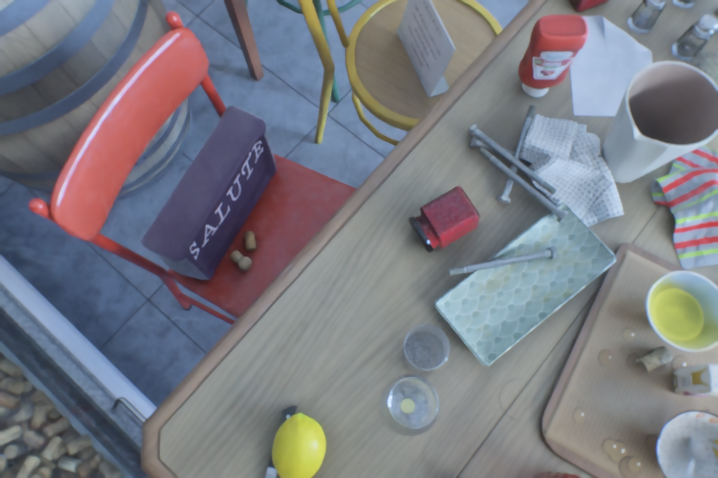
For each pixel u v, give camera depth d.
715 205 0.940
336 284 0.963
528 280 0.951
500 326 0.930
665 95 0.904
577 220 0.965
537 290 0.946
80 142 0.981
